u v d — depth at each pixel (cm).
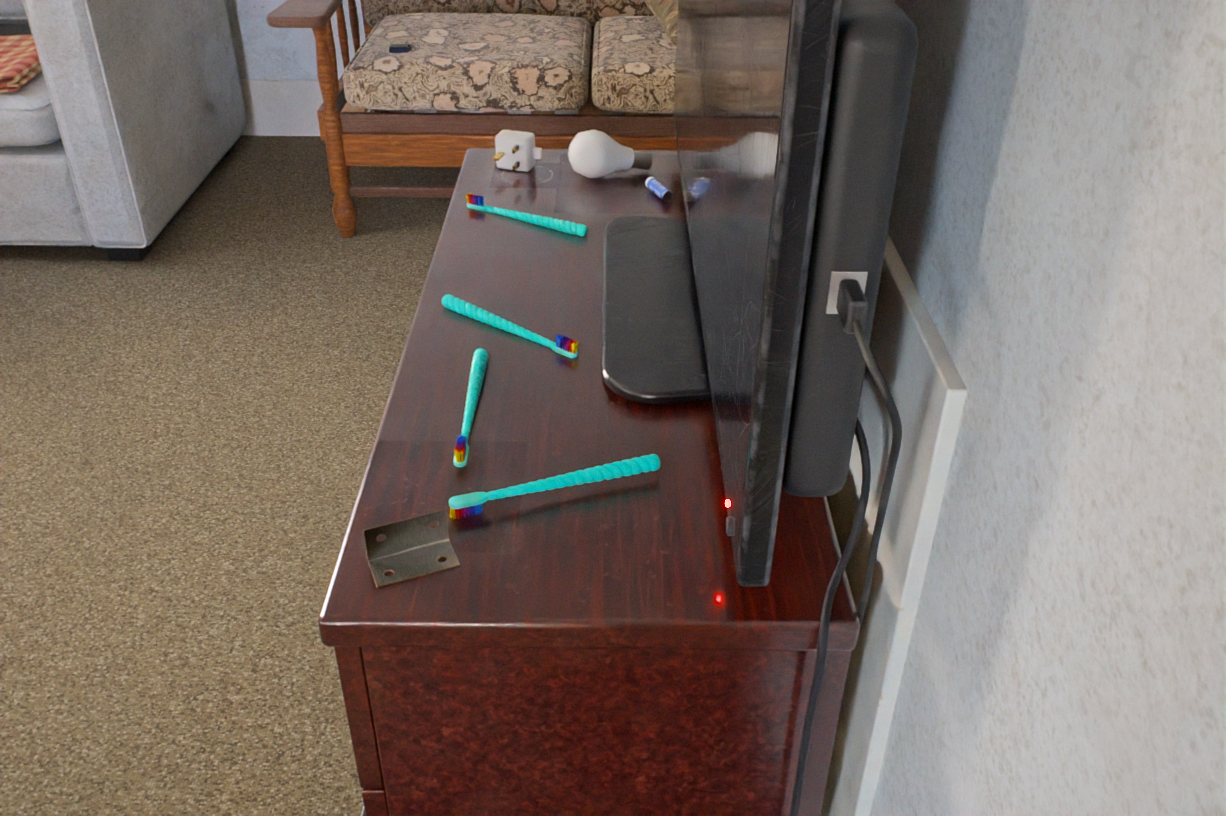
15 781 134.5
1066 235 50.4
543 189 135.2
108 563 167.9
